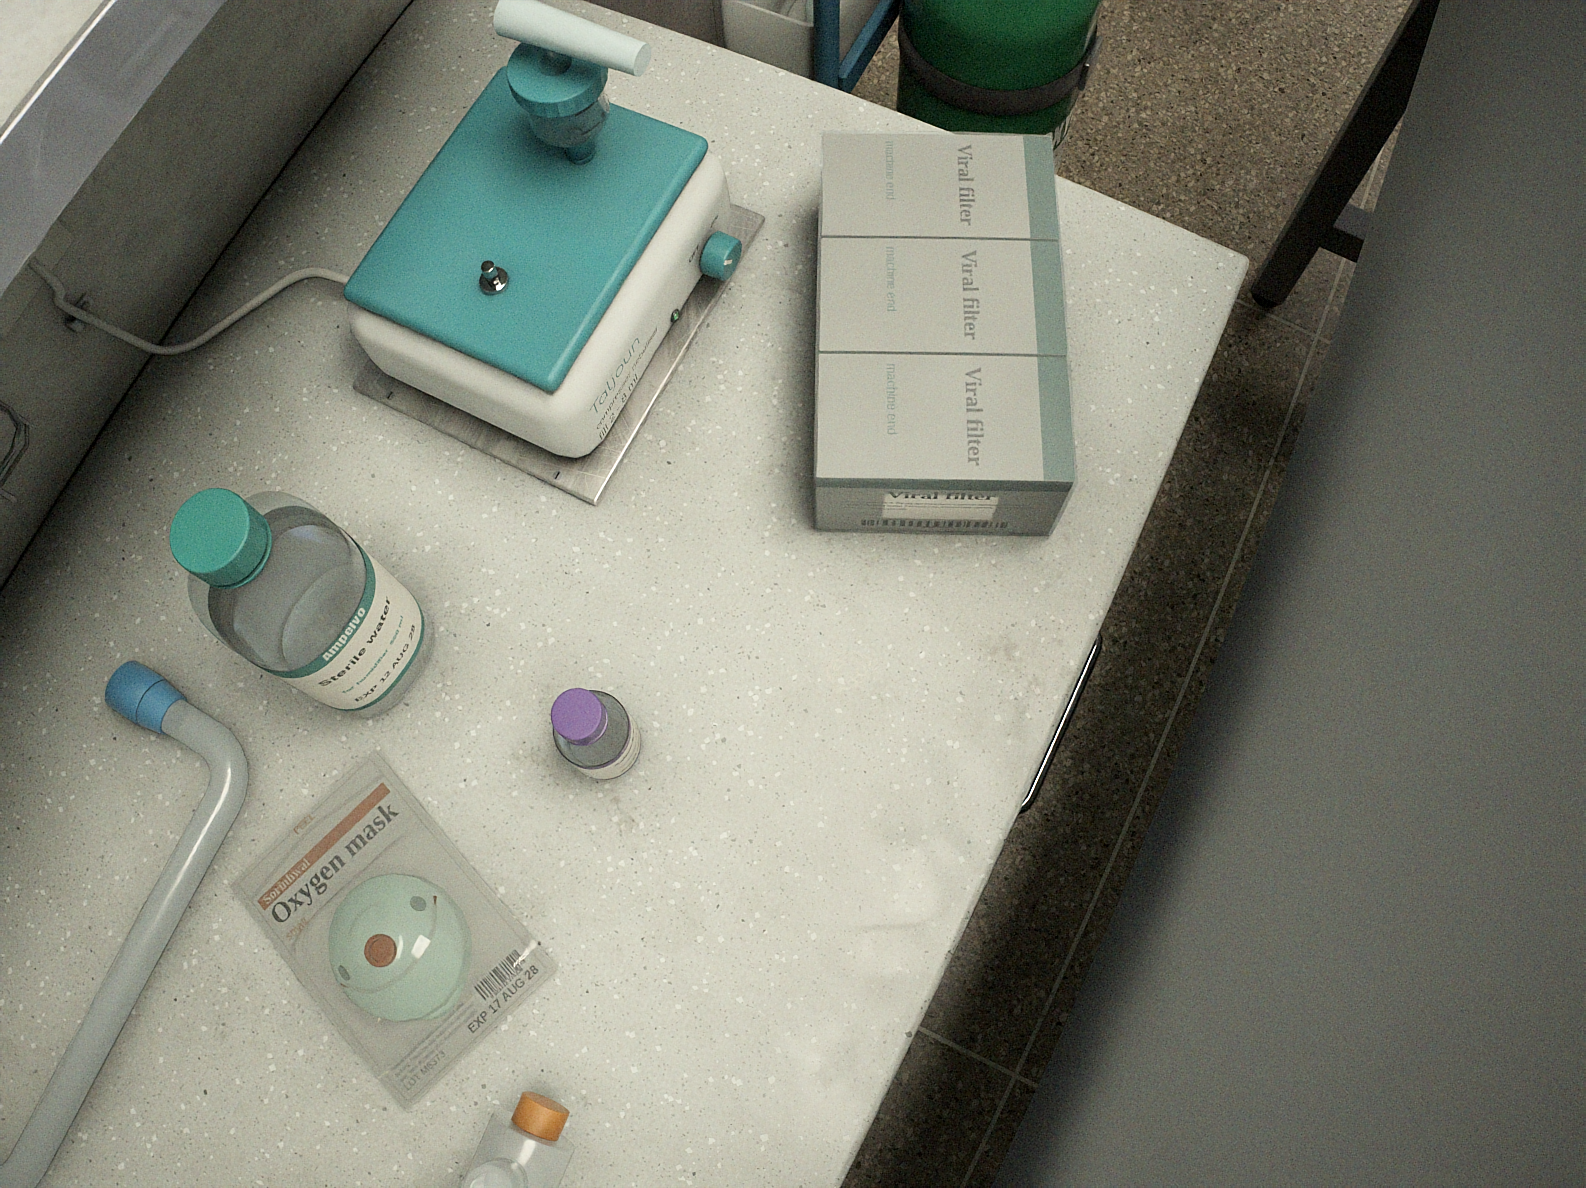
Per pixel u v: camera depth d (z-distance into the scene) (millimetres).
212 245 736
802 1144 574
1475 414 432
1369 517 526
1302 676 526
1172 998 496
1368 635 456
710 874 617
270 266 742
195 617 672
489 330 608
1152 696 1539
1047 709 634
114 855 632
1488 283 479
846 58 1018
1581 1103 199
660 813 627
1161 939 561
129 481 701
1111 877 1473
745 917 610
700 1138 577
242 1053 597
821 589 660
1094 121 1811
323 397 710
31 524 687
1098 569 656
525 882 619
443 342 613
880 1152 1388
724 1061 588
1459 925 278
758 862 618
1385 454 542
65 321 645
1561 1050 212
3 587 685
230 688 658
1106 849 1484
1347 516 566
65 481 701
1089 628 646
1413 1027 277
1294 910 401
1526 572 329
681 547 671
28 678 665
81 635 672
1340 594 521
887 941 603
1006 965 1448
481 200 632
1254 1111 349
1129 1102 482
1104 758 1518
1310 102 1810
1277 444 1636
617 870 619
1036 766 627
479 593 668
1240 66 1836
